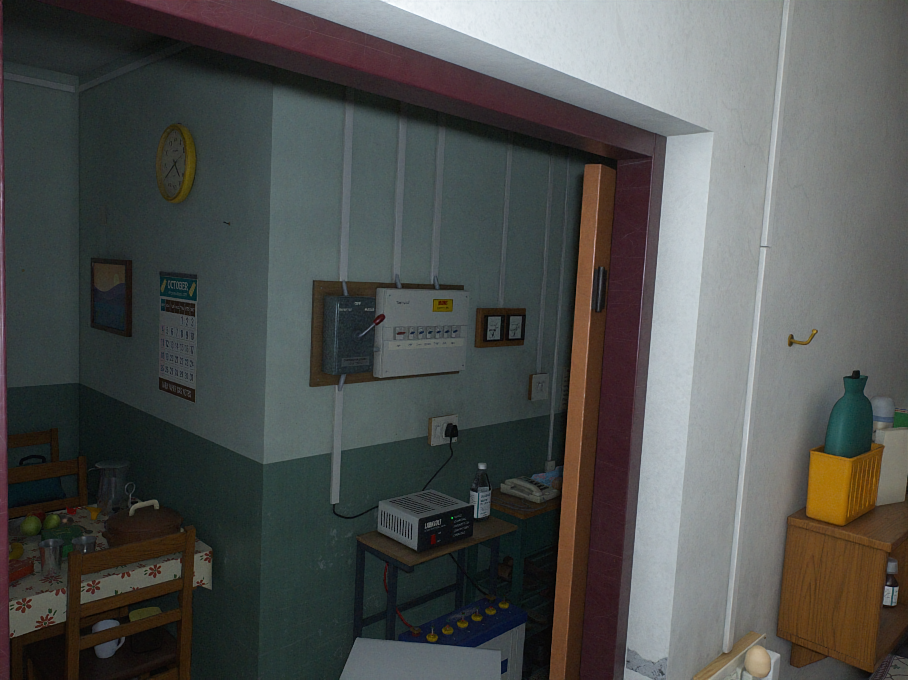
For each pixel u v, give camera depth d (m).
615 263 1.221
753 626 1.494
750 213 1.263
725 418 1.281
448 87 0.827
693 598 1.267
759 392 1.381
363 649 1.763
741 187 1.226
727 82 1.147
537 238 3.265
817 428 1.651
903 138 1.897
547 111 0.960
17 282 3.419
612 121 1.071
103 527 2.760
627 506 1.225
